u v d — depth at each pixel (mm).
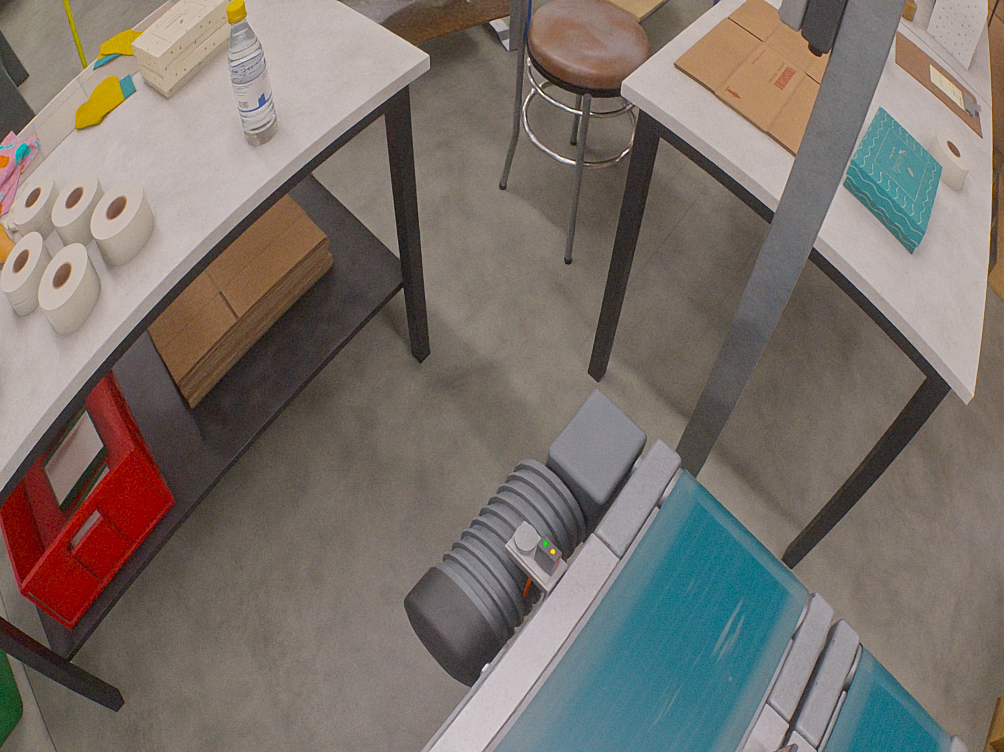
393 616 1360
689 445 881
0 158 913
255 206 893
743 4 1216
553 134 2138
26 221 790
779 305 622
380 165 2039
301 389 1351
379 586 1391
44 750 1064
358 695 1268
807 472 1553
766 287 624
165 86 981
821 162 492
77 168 926
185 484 1213
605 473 675
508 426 1599
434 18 2214
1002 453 1578
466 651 599
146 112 992
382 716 1249
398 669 1302
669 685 547
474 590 627
